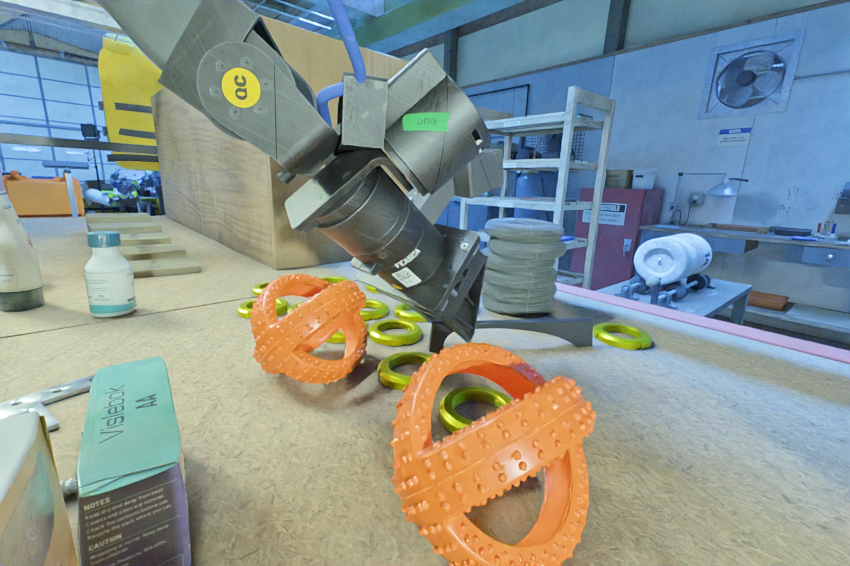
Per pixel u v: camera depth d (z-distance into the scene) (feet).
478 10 2.334
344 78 0.742
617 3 13.125
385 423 0.899
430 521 0.514
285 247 2.319
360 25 3.037
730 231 10.561
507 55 16.956
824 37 9.831
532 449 0.488
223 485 0.716
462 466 0.490
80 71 42.567
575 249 13.299
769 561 0.619
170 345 1.275
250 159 2.397
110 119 4.709
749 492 0.752
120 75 4.720
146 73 4.870
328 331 1.239
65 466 0.759
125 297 1.517
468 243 1.002
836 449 0.892
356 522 0.646
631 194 11.797
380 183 0.834
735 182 11.309
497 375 0.744
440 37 19.728
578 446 0.665
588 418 0.553
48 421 0.867
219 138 2.807
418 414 0.567
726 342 1.469
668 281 5.434
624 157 13.381
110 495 0.457
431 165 0.814
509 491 0.720
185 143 3.577
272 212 2.240
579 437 0.522
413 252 0.941
